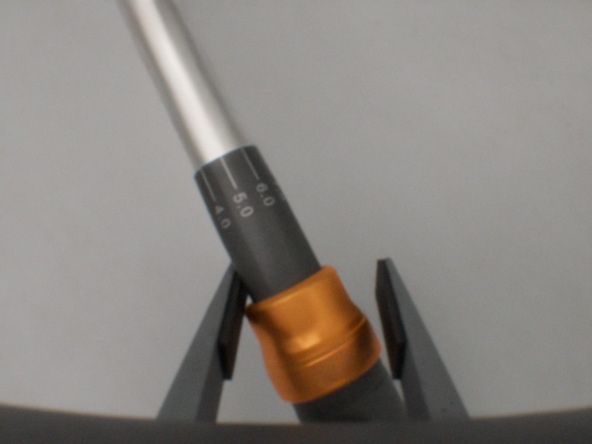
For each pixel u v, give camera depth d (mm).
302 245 108
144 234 157
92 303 154
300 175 162
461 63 170
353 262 161
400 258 162
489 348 161
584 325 164
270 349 105
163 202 158
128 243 156
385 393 104
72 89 160
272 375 105
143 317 155
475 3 173
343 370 99
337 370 99
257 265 105
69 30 161
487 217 165
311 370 99
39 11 161
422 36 170
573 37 175
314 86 165
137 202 158
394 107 166
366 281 160
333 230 161
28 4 161
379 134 165
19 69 159
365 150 164
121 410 151
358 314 108
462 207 165
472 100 169
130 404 152
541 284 164
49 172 157
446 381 77
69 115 159
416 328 91
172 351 154
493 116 169
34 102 158
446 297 162
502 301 163
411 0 171
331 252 161
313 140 163
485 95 169
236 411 154
